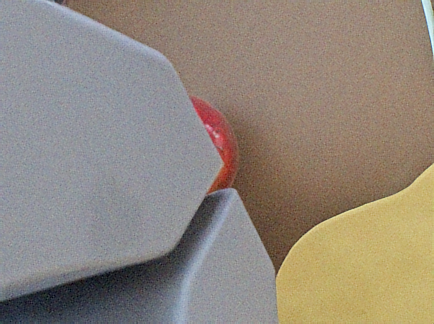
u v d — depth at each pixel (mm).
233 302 62
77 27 54
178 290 54
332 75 118
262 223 123
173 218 57
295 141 121
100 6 142
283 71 122
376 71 114
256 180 124
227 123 113
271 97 123
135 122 57
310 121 120
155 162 58
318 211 118
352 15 117
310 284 108
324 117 118
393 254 102
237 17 127
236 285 64
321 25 119
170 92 68
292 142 121
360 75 116
